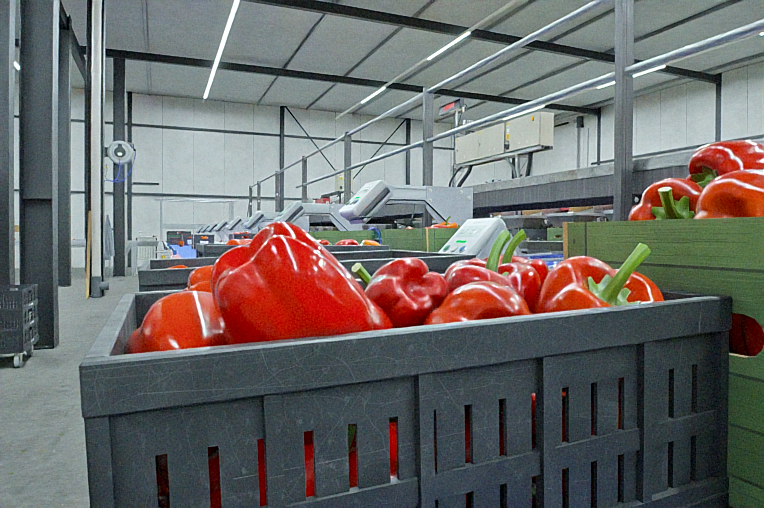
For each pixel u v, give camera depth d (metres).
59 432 2.924
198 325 0.303
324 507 0.269
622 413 0.349
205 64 14.754
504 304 0.336
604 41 13.394
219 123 19.684
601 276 0.392
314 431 0.269
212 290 0.289
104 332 0.293
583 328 0.323
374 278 0.422
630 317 0.337
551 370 0.317
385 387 0.282
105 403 0.226
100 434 0.227
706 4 11.117
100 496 0.227
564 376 0.327
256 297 0.262
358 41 13.629
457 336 0.290
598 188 3.064
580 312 0.323
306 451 0.335
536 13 11.788
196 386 0.240
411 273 0.406
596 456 0.336
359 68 15.831
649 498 0.351
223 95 18.930
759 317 0.358
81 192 17.963
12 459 2.551
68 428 2.989
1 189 6.835
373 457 0.281
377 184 2.282
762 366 0.357
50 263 5.180
